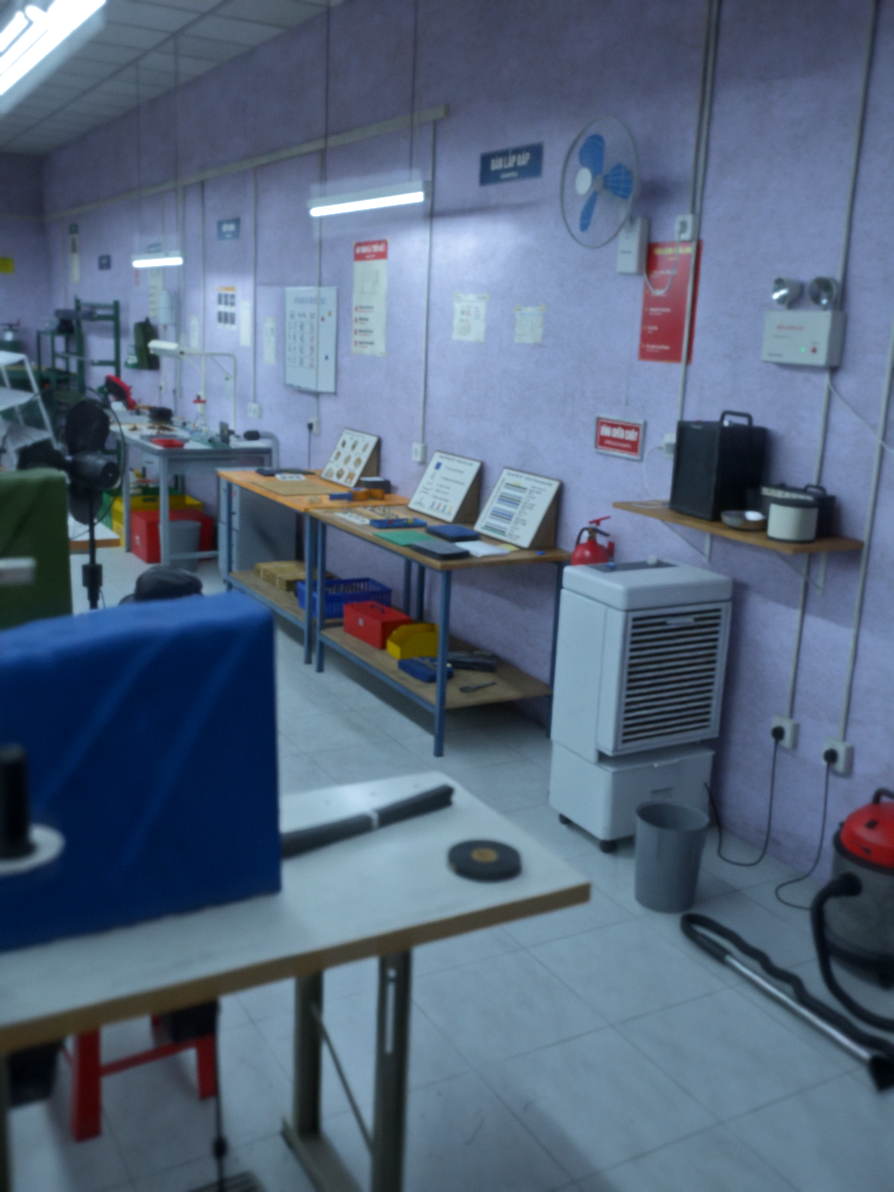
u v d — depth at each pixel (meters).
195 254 8.663
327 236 6.565
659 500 4.030
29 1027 1.546
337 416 6.635
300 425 7.128
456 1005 2.927
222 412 8.400
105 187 10.847
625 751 3.714
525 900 1.934
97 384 11.737
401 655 5.107
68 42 7.441
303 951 1.739
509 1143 2.443
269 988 2.963
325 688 5.366
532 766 4.534
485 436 5.232
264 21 6.671
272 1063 2.668
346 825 2.110
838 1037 2.818
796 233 3.546
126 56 7.778
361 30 5.998
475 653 5.104
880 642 3.387
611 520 4.466
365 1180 2.320
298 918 1.833
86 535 4.790
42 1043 1.706
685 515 3.727
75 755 1.703
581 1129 2.496
